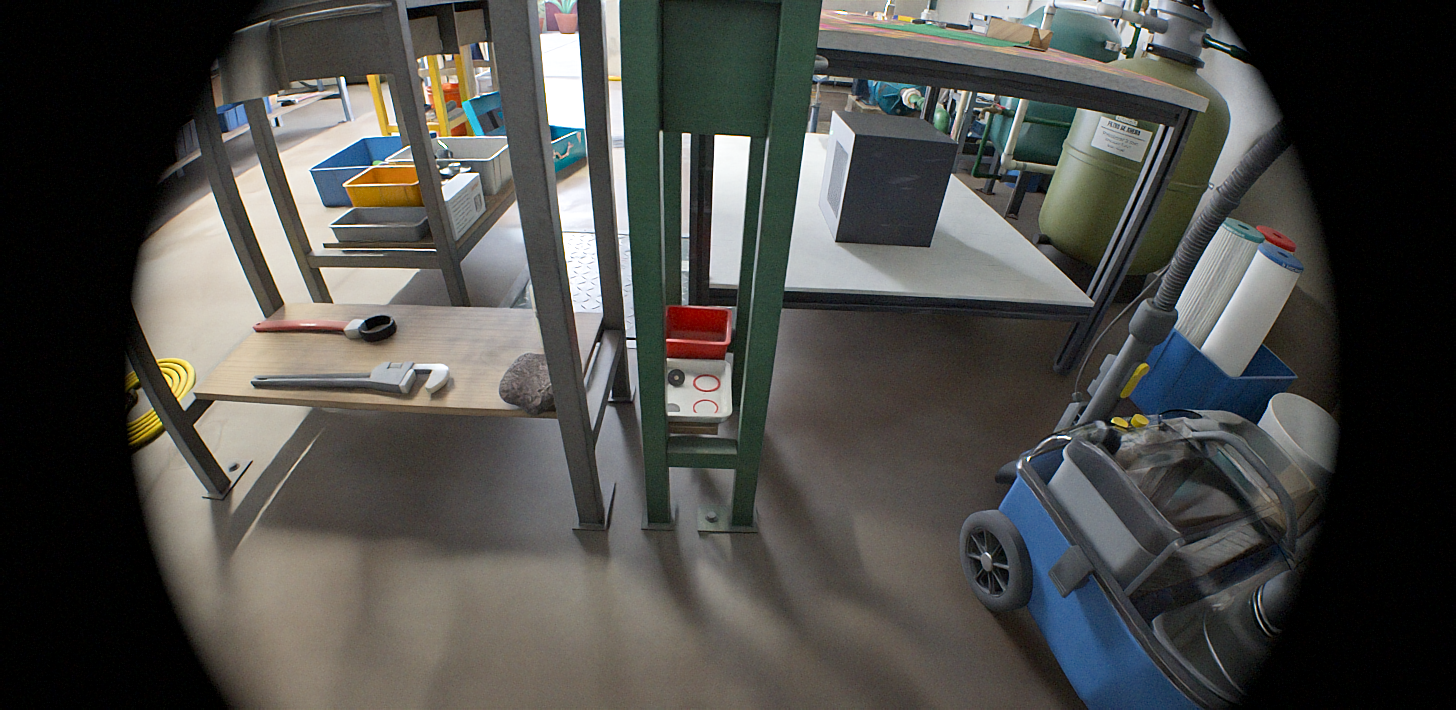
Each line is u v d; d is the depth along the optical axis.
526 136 0.527
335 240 1.331
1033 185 2.744
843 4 4.349
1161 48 1.400
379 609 0.780
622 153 2.785
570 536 0.923
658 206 0.583
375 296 1.515
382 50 1.031
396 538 0.886
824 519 0.987
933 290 1.244
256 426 1.062
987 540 0.835
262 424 1.069
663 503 0.913
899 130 1.327
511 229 1.934
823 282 1.240
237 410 1.095
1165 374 1.220
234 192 0.899
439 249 1.301
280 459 0.998
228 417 1.074
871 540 0.956
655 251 0.617
